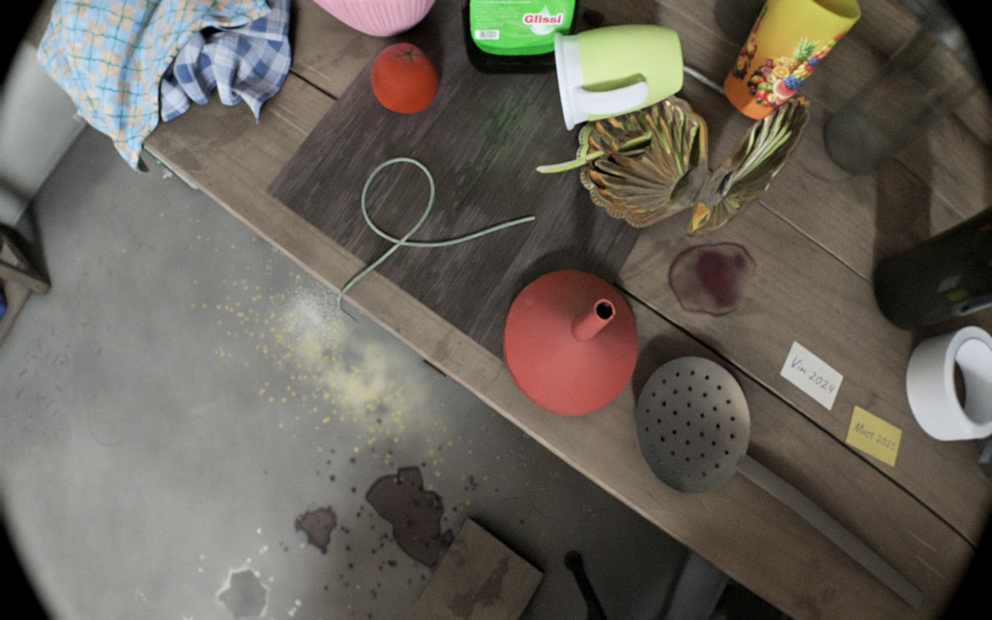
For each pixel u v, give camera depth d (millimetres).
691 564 1188
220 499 1204
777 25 388
